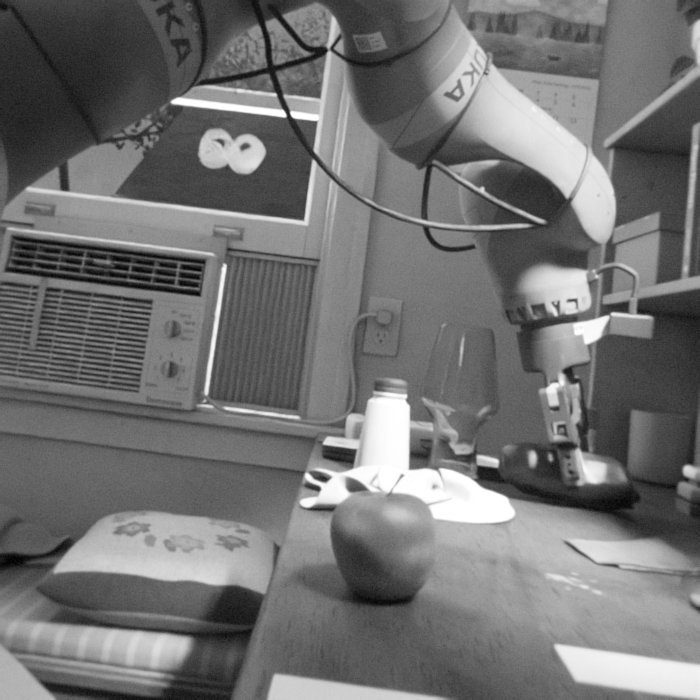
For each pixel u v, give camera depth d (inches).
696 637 17.08
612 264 32.41
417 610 16.50
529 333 32.79
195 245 62.89
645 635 16.77
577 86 61.58
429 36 27.26
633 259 45.52
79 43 21.06
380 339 59.75
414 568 16.47
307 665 12.95
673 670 14.75
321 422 58.02
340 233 60.51
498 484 36.01
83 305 58.00
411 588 16.63
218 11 23.36
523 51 61.83
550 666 14.28
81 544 45.01
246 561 45.12
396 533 16.42
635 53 62.49
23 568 51.30
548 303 32.00
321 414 58.90
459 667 13.69
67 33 20.98
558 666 14.33
